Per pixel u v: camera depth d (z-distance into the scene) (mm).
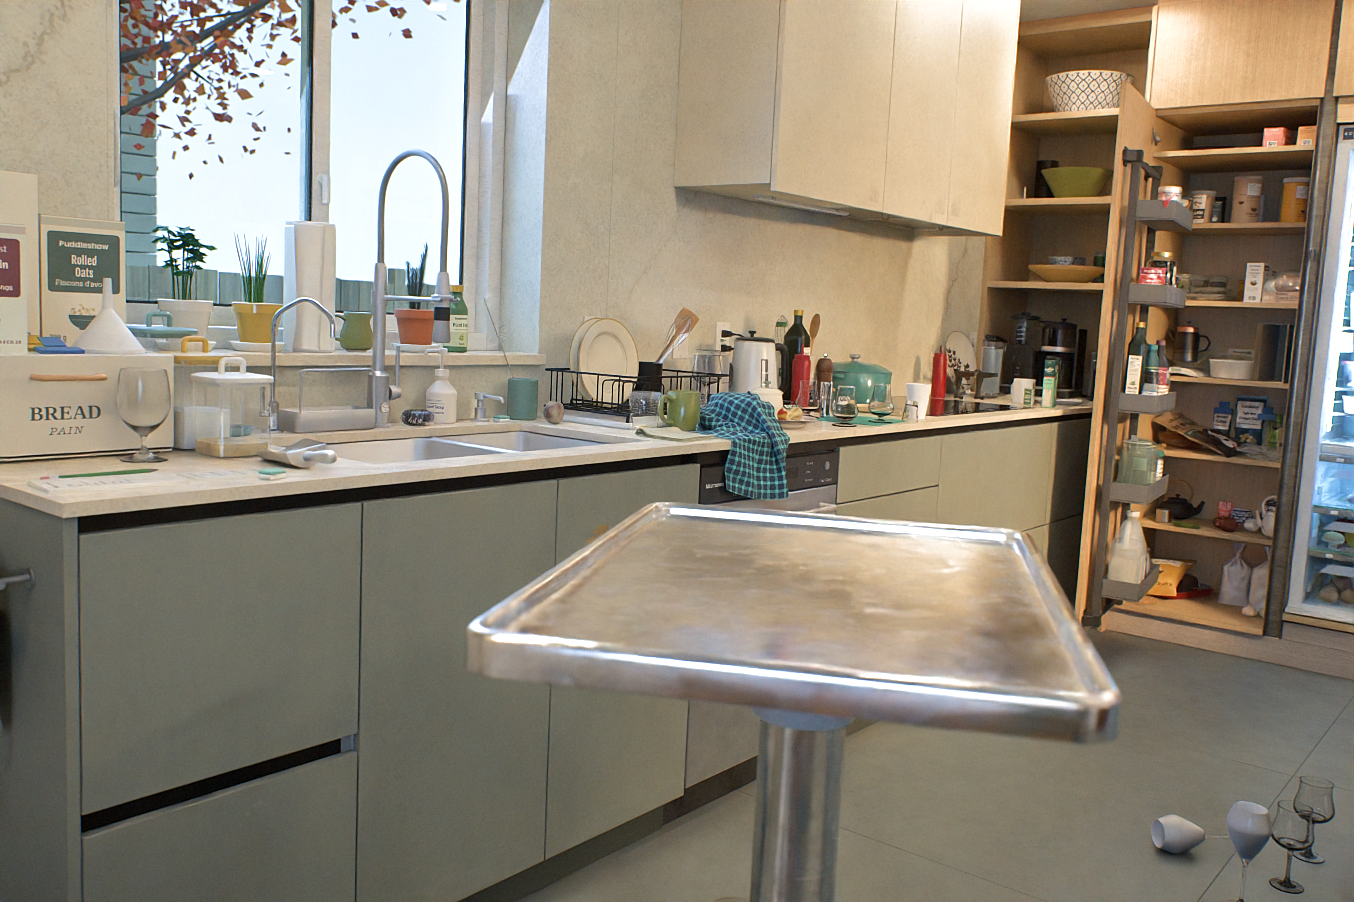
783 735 1183
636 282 3294
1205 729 3587
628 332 3044
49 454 1864
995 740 3404
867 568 1292
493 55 2997
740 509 1557
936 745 3341
